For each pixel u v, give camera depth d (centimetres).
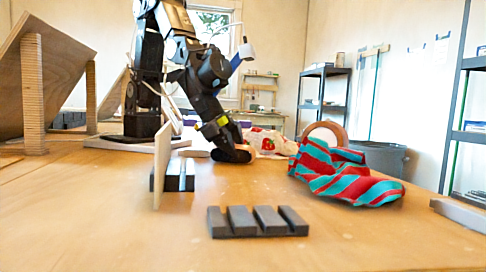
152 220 31.7
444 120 238.9
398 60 292.8
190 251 25.5
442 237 31.1
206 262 23.9
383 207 39.9
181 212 34.4
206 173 54.2
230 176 52.9
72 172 50.0
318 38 472.8
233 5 492.4
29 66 59.6
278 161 69.8
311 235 30.0
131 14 470.1
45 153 64.1
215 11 501.4
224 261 24.2
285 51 518.3
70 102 473.1
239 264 23.8
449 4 237.3
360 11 359.6
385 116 309.5
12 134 80.2
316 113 472.7
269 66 517.3
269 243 27.8
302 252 26.3
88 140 76.1
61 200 36.4
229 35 510.5
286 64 521.8
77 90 472.4
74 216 31.7
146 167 56.6
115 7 465.0
